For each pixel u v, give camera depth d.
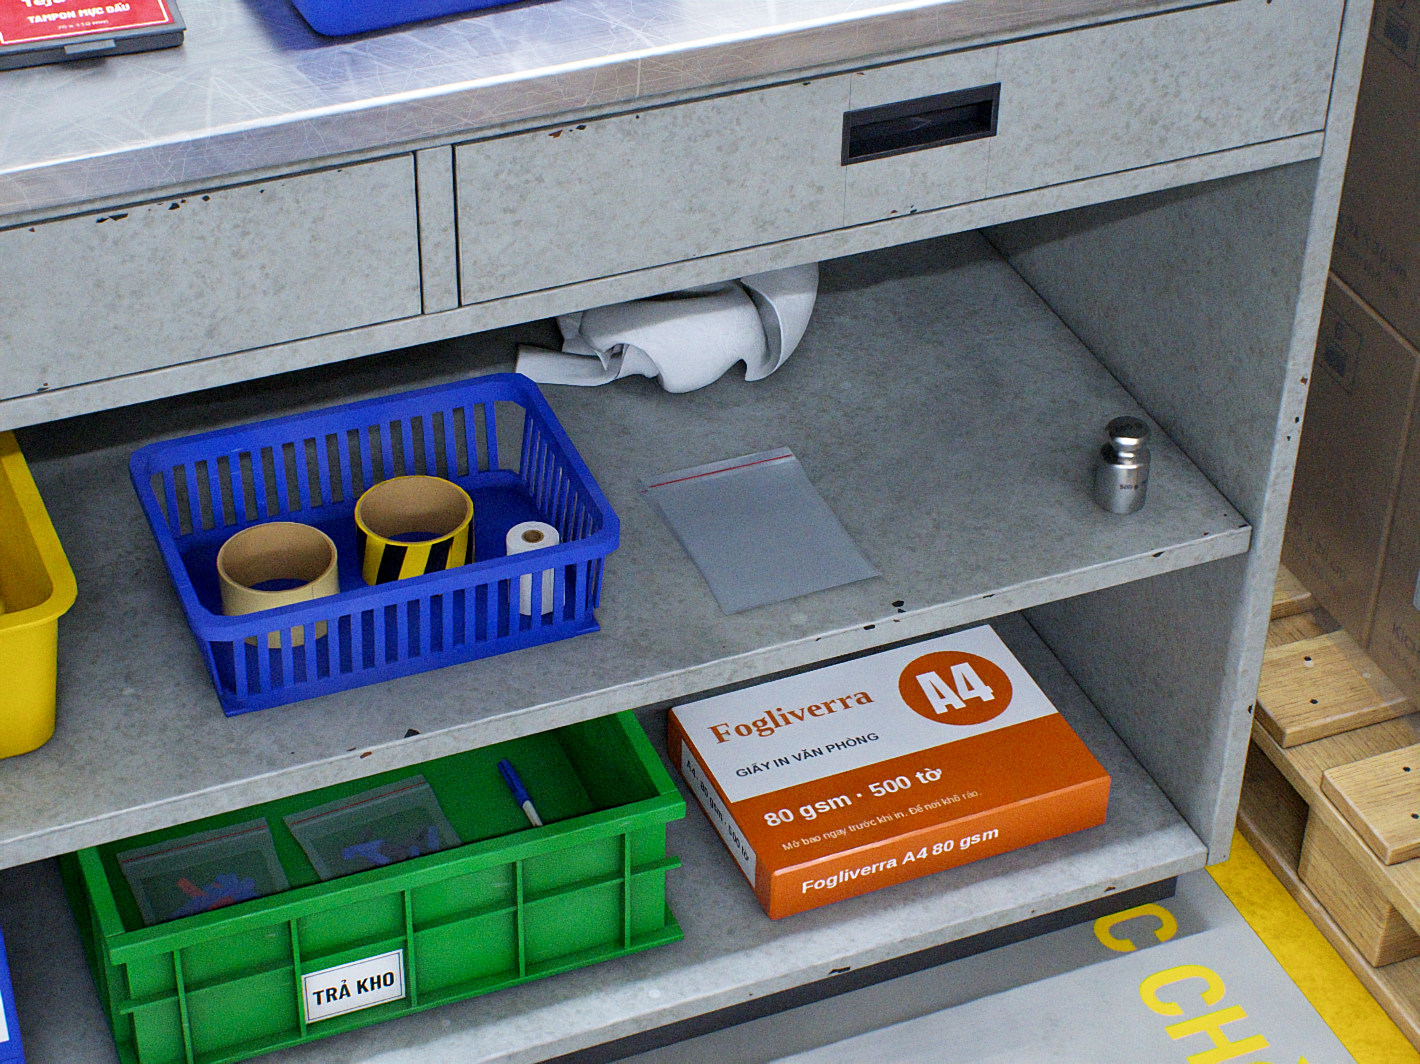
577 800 2.377
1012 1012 2.355
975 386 2.320
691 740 2.378
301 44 1.695
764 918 2.291
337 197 1.700
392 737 1.975
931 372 2.334
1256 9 1.887
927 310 2.406
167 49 1.687
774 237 1.840
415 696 2.009
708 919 2.289
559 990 2.226
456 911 2.166
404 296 1.757
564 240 1.779
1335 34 1.925
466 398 2.154
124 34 1.673
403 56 1.686
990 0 1.768
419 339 1.779
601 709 2.027
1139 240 2.247
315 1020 2.175
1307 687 2.458
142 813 1.920
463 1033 2.190
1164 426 2.276
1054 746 2.380
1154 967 2.398
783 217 1.834
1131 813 2.394
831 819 2.306
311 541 2.077
